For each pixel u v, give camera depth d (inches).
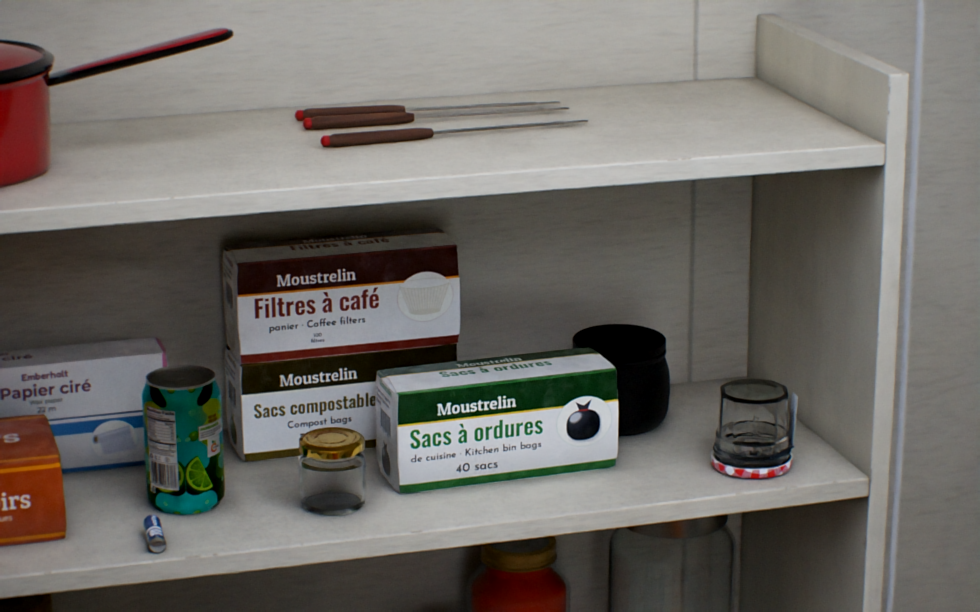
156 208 71.65
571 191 87.89
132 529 77.34
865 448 81.98
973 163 92.55
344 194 73.28
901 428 40.93
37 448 76.51
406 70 84.70
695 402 89.18
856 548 83.38
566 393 81.24
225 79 82.86
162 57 75.41
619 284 89.54
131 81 81.89
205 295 84.89
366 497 80.11
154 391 77.55
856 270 81.46
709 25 87.62
